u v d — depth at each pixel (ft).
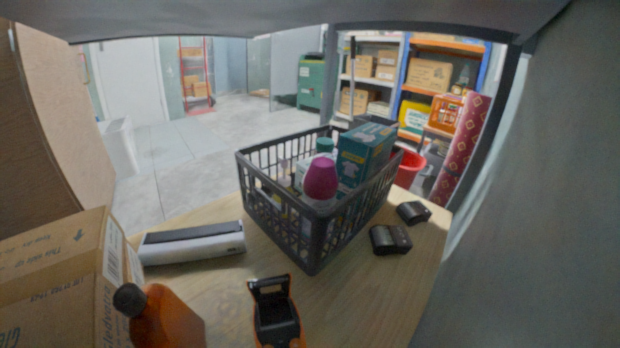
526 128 0.837
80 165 1.312
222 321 0.818
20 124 0.594
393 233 1.365
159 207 2.441
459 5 0.404
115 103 4.774
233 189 3.080
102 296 0.417
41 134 0.754
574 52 0.365
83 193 1.231
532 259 0.393
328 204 1.157
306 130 1.958
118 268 0.648
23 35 0.457
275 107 8.076
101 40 0.769
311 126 6.530
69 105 1.240
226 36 1.439
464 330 0.534
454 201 1.715
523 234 0.523
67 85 1.209
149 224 2.110
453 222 2.032
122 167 2.824
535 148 0.662
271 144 1.675
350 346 0.745
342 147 1.335
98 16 0.436
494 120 1.251
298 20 0.961
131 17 0.568
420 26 1.484
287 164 1.426
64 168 0.990
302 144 5.029
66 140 1.107
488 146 1.345
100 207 0.771
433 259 1.251
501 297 0.450
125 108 5.103
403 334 0.776
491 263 0.677
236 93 12.359
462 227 1.541
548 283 0.266
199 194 2.858
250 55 11.909
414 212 1.581
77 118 1.415
